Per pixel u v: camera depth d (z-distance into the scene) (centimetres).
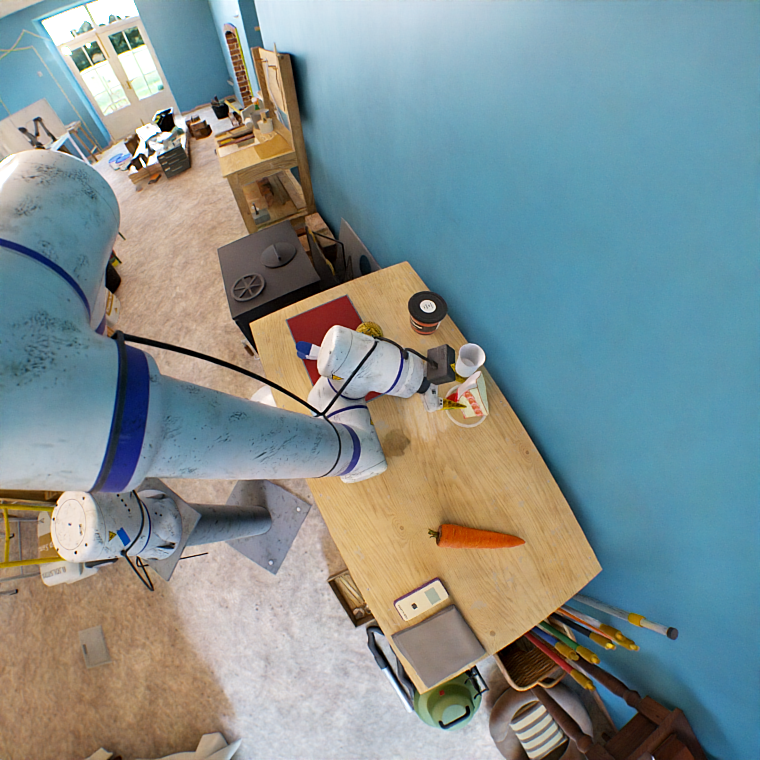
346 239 167.0
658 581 45.9
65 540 36.1
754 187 16.3
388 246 125.3
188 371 174.2
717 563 31.4
